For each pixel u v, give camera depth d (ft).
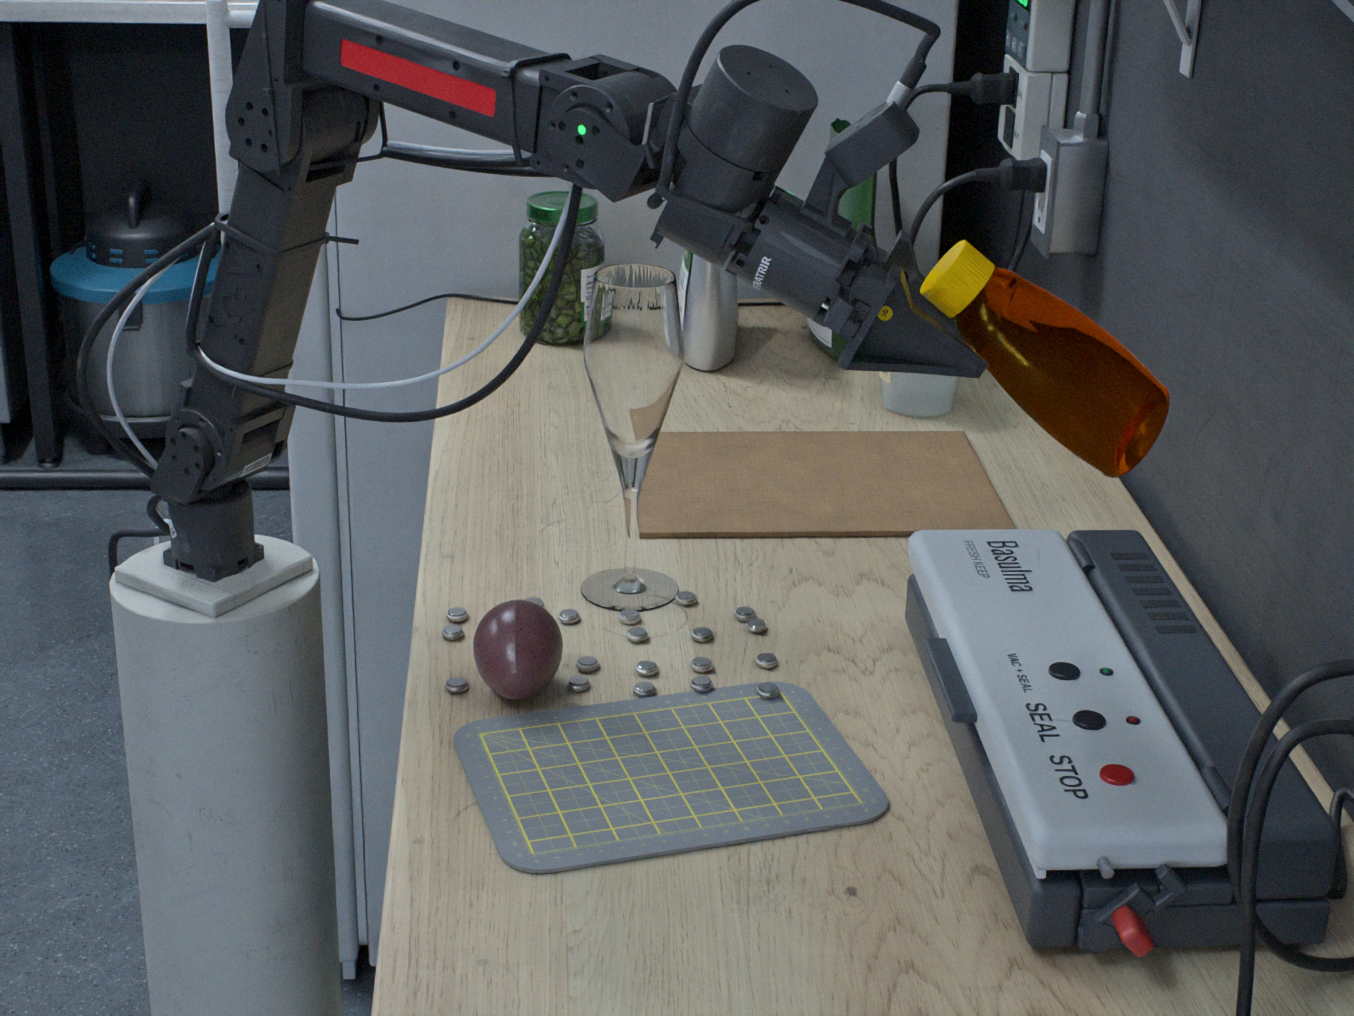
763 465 5.588
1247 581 4.749
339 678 7.605
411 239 6.947
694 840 3.886
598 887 3.754
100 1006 8.048
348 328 7.057
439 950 3.565
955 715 3.930
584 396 6.081
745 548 5.128
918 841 3.925
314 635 5.016
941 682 4.049
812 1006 3.451
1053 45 6.214
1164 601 4.332
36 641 10.822
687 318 6.282
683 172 3.728
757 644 4.654
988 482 5.523
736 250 3.819
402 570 7.442
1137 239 5.587
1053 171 5.863
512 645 4.284
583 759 4.148
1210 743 3.790
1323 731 3.227
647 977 3.511
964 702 3.974
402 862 3.810
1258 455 4.673
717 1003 3.451
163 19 11.786
